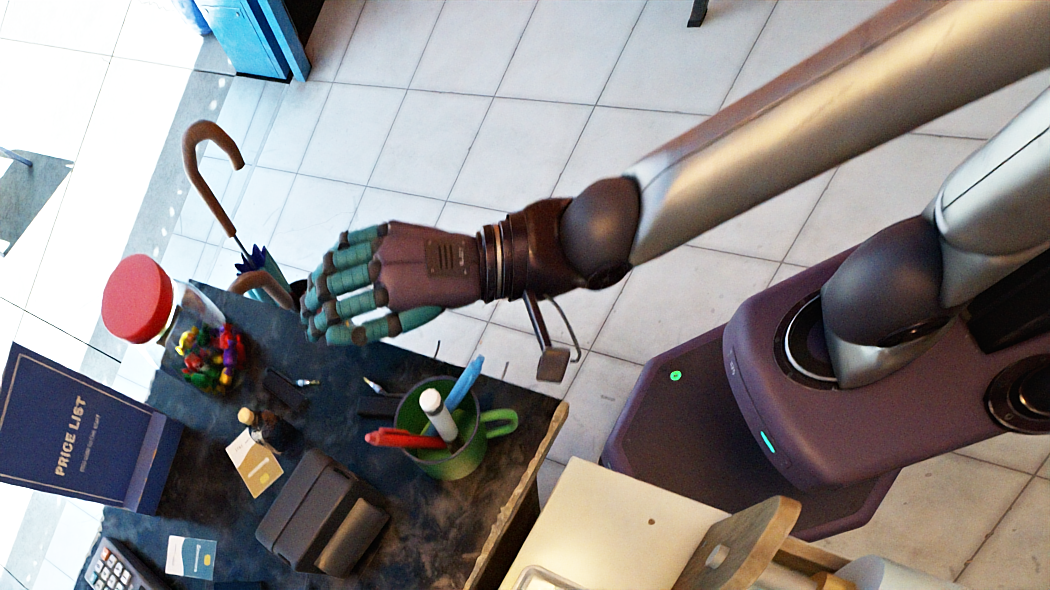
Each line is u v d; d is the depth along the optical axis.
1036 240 0.367
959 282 0.418
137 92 2.080
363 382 0.545
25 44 2.414
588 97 1.344
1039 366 0.502
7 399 0.484
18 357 0.477
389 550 0.529
